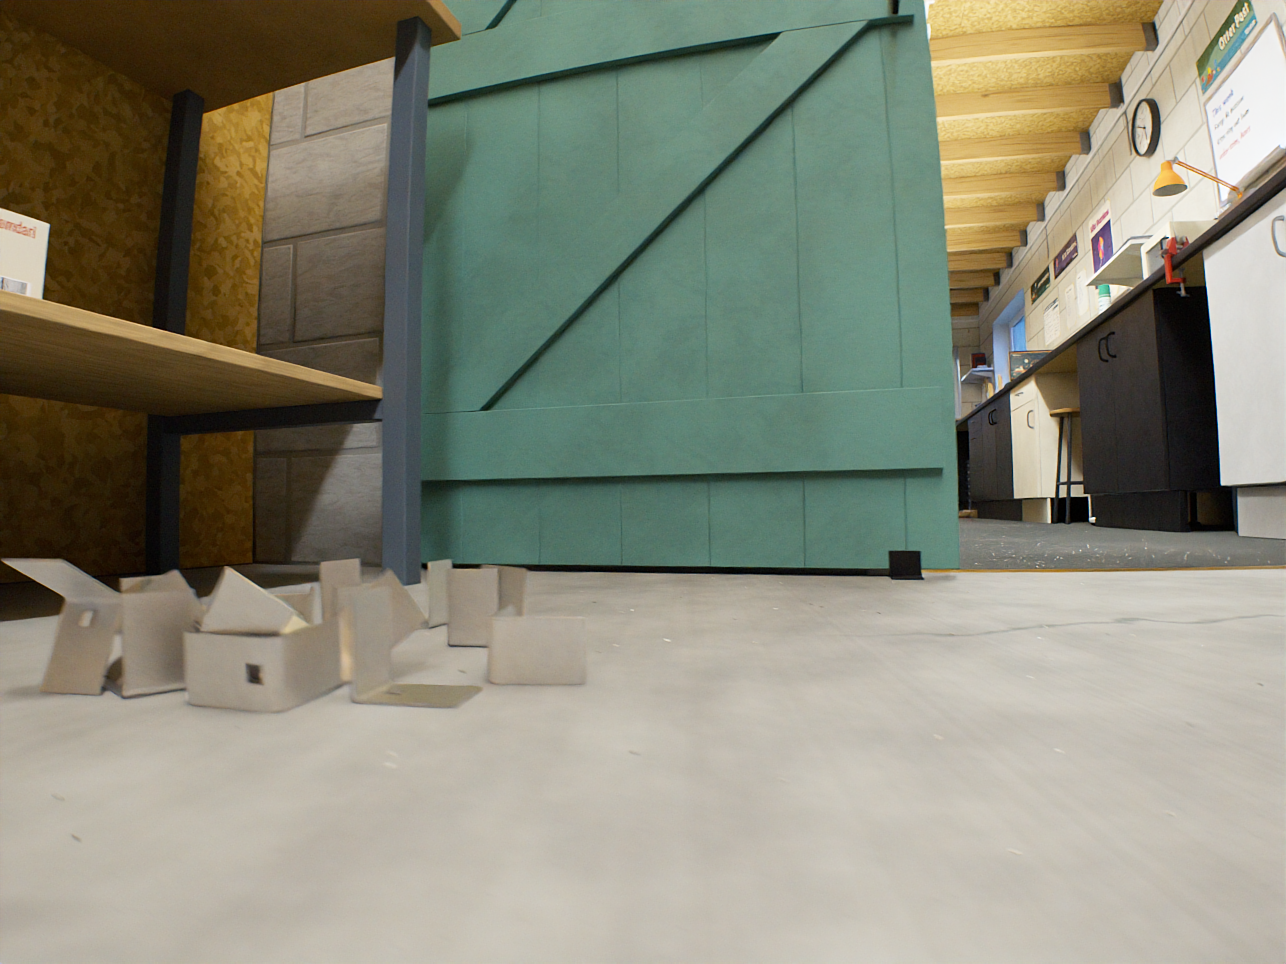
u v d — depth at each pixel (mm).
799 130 1096
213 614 354
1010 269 6596
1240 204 1670
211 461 1316
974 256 6600
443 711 361
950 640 534
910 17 1042
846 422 1044
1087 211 4401
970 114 3907
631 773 273
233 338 1370
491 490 1222
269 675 350
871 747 298
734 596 829
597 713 356
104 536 1092
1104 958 141
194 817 222
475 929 166
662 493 1137
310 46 1074
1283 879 157
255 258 1424
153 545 1124
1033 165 4770
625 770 277
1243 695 335
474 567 1273
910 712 348
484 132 1254
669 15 1146
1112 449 2784
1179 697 343
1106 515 2994
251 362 776
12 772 244
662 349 1146
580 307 1174
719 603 769
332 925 164
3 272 531
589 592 885
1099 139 4061
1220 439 1907
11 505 940
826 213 1081
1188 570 991
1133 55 3407
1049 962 143
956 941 155
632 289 1164
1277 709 305
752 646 526
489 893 183
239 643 353
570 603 782
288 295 1415
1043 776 254
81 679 370
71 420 1038
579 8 1213
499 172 1242
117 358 698
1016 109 3834
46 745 279
